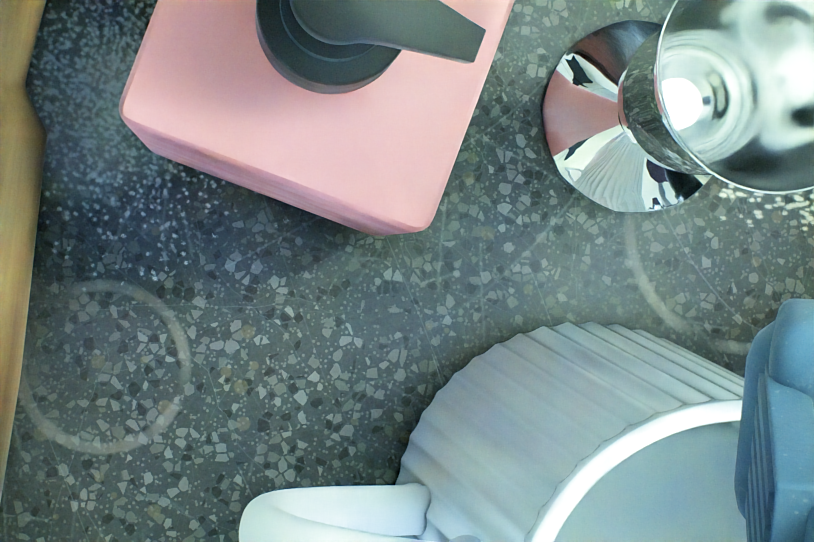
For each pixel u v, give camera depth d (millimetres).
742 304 559
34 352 540
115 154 542
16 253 508
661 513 549
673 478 549
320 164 421
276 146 419
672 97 505
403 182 422
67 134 541
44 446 540
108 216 542
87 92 541
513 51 553
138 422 543
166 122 418
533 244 554
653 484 549
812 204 561
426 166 423
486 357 529
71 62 541
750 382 247
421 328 550
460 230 551
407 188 422
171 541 544
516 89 553
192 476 544
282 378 547
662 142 448
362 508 451
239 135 419
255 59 415
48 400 540
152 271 543
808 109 452
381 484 549
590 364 456
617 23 552
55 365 541
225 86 416
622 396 401
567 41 554
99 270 542
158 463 543
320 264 548
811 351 236
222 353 545
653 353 456
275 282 546
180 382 544
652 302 557
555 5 554
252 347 546
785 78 470
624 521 548
